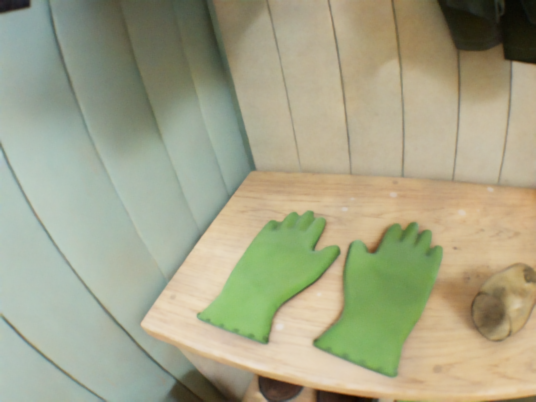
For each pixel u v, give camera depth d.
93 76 0.307
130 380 0.378
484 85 0.374
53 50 0.245
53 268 0.279
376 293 0.340
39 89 0.242
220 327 0.353
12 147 0.224
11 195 0.227
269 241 0.451
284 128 0.577
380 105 0.478
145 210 0.417
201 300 0.405
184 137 0.485
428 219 0.438
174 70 0.441
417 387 0.244
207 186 0.555
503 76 0.347
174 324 0.377
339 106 0.509
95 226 0.338
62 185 0.290
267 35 0.472
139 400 0.389
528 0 0.187
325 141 0.561
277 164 0.634
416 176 0.529
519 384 0.190
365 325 0.309
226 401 0.652
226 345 0.340
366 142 0.530
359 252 0.397
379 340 0.291
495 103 0.382
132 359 0.387
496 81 0.359
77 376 0.290
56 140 0.276
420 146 0.492
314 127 0.552
